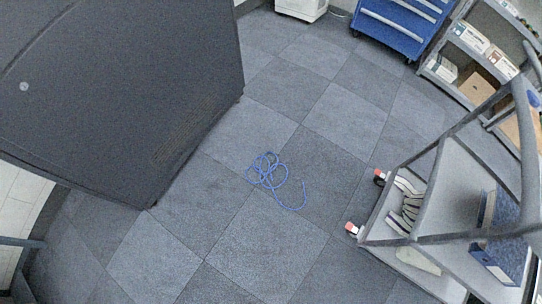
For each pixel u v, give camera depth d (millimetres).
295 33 1562
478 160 568
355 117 1267
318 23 1631
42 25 208
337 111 1279
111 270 967
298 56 1452
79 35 303
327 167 1156
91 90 427
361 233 904
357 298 930
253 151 1189
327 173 1145
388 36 1303
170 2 458
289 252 1016
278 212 1080
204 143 1210
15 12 135
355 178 1135
